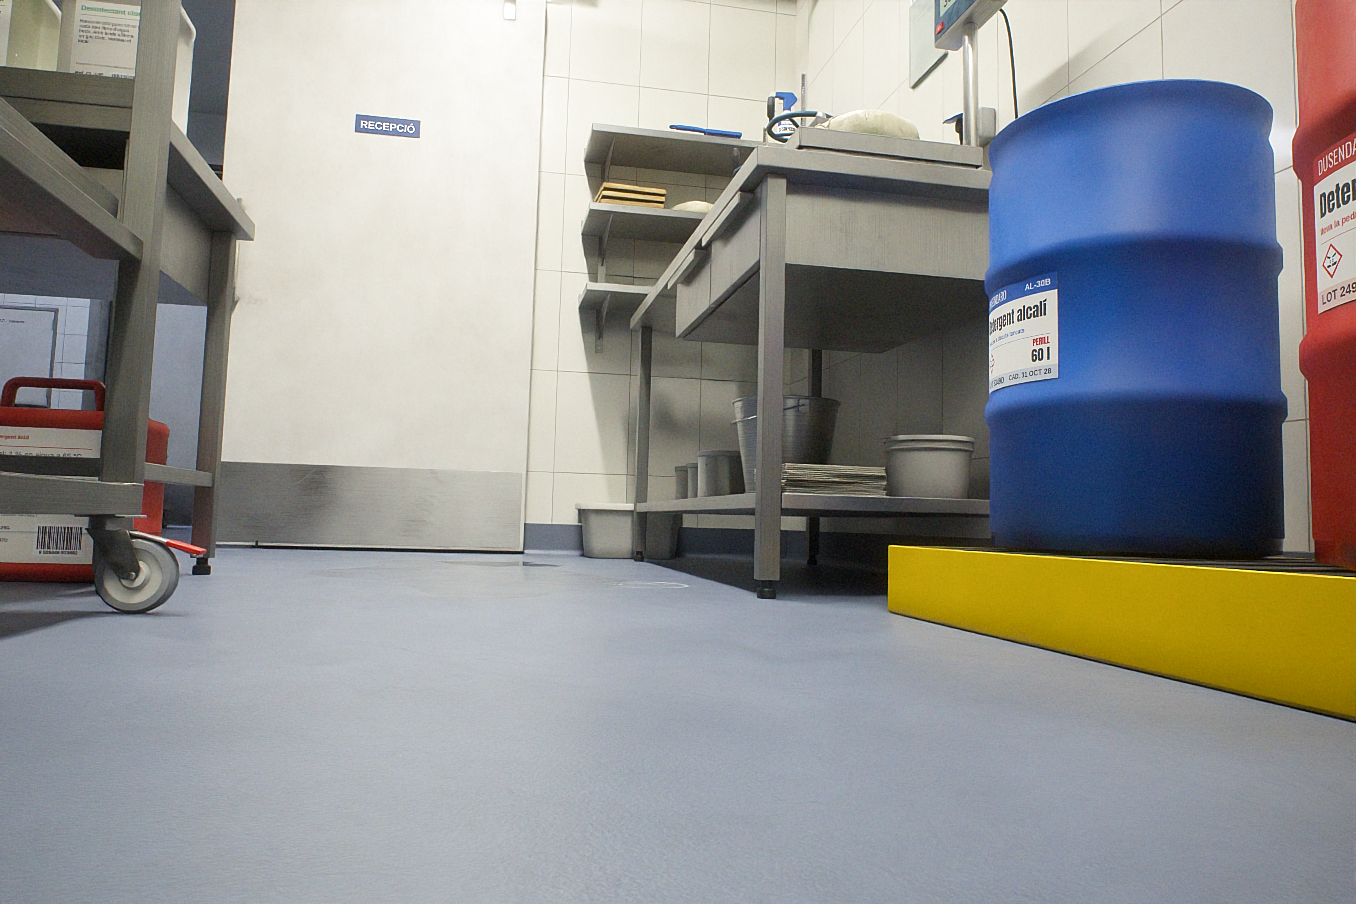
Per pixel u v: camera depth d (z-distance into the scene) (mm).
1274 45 1488
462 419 3536
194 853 373
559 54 3772
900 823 438
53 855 365
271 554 2959
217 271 2000
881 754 572
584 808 449
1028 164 1313
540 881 356
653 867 374
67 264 1684
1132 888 364
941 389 2560
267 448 3391
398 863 370
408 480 3479
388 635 1068
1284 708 756
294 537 3385
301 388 3429
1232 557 1191
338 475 3431
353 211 3513
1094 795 493
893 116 1946
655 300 2884
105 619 1135
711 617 1377
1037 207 1294
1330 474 829
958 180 1853
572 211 3734
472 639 1055
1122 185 1217
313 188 3491
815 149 1861
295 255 3460
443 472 3506
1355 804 485
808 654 1009
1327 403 835
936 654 1035
